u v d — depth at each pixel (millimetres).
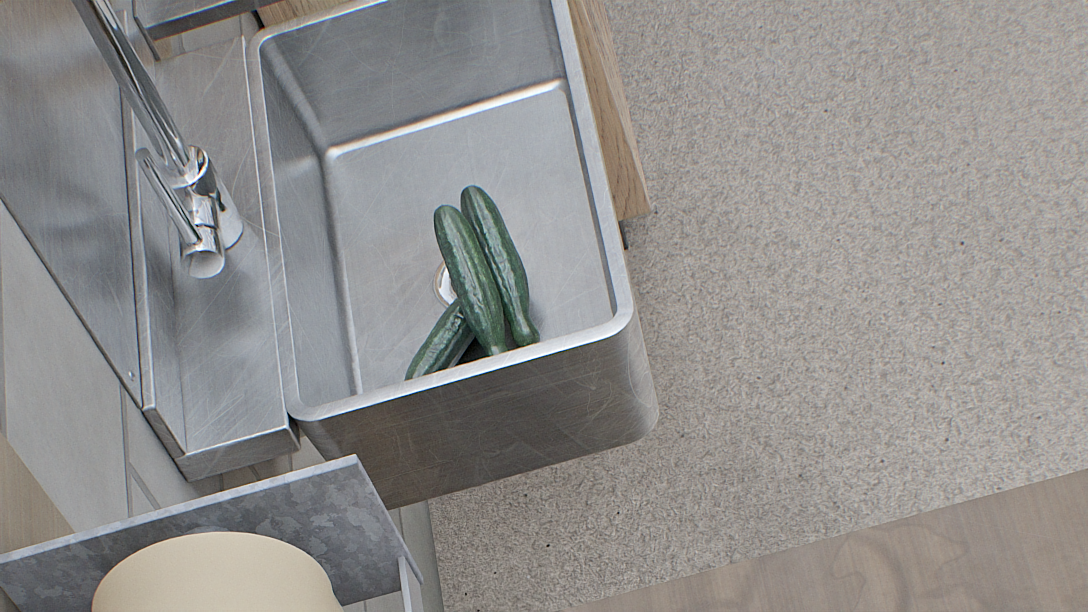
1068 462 2582
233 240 1861
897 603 1501
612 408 1796
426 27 1983
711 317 2809
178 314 1843
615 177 2781
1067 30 2884
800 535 2626
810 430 2692
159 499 1713
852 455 2661
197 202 1813
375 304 1968
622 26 3084
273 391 1779
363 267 1992
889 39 2952
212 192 1821
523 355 1732
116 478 1626
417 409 1762
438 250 1979
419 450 1806
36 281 1568
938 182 2820
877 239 2802
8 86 1610
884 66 2932
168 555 1206
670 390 2772
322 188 2034
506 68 2023
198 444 1772
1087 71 2844
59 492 1501
